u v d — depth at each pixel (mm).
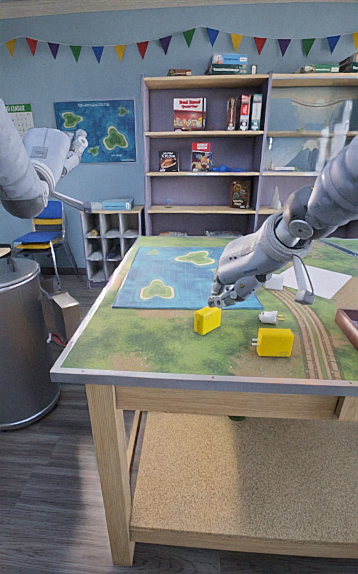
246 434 1234
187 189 3125
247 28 2558
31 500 1200
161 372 620
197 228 3277
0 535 1082
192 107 2661
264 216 3166
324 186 351
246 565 997
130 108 2869
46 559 1015
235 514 950
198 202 3168
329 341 718
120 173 3131
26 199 500
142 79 2468
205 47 2639
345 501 980
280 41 2551
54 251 3163
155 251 1437
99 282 3228
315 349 688
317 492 1009
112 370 627
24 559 1014
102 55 2727
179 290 1004
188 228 3285
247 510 960
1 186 437
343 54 2571
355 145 308
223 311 867
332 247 1494
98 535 1085
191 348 698
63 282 3408
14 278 1298
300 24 2515
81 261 3558
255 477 1062
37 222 3312
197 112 2674
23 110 2950
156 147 2990
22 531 1096
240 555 1024
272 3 2474
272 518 937
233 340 727
